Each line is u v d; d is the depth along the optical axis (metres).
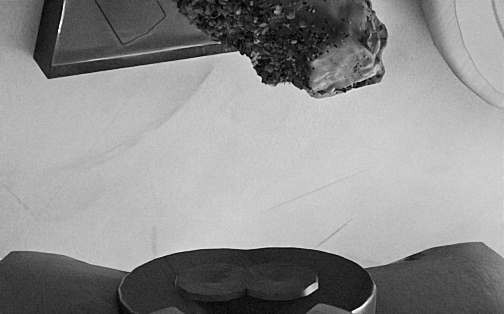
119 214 0.419
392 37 0.431
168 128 0.403
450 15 0.393
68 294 0.111
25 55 0.351
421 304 0.110
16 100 0.361
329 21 0.306
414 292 0.110
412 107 0.466
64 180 0.394
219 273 0.110
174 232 0.441
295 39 0.306
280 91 0.420
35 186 0.389
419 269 0.112
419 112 0.470
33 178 0.386
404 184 0.498
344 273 0.111
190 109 0.402
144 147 0.403
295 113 0.432
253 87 0.411
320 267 0.112
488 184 0.532
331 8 0.305
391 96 0.454
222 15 0.318
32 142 0.375
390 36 0.431
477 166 0.518
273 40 0.311
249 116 0.420
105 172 0.401
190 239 0.449
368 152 0.470
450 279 0.112
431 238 0.538
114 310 0.109
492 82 0.429
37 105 0.366
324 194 0.474
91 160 0.394
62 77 0.364
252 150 0.433
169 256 0.115
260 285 0.107
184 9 0.321
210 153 0.422
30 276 0.113
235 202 0.448
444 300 0.110
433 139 0.487
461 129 0.493
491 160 0.521
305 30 0.306
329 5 0.305
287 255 0.115
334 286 0.108
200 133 0.413
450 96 0.474
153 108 0.393
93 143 0.389
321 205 0.478
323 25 0.306
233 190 0.443
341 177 0.472
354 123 0.453
